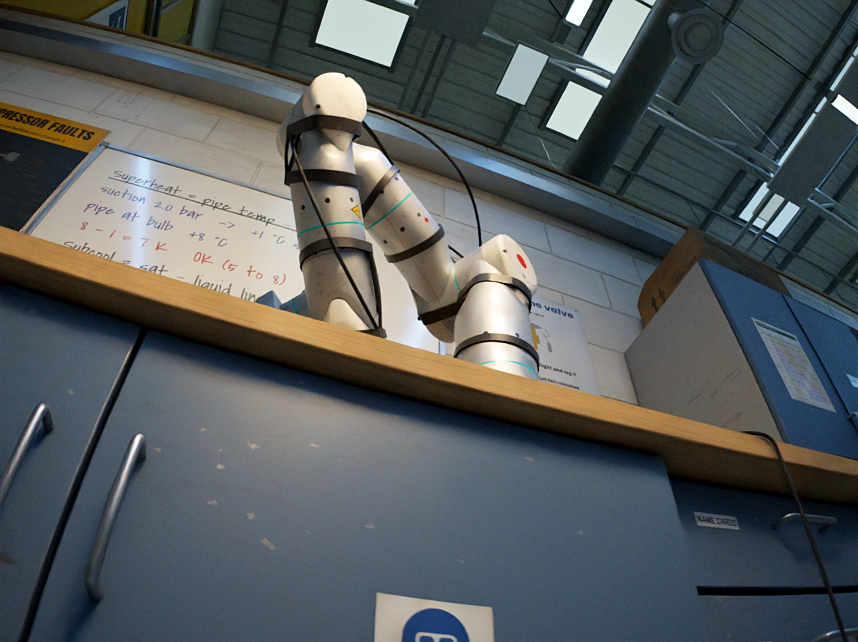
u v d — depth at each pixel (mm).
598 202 2484
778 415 1196
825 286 10617
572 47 7537
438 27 4565
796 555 673
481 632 425
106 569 343
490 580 464
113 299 487
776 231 9631
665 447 658
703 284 1591
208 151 1811
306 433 498
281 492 448
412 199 963
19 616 289
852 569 695
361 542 445
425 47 4742
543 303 1928
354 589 414
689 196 9245
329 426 514
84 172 1480
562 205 2389
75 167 1493
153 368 476
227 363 515
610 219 2436
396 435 537
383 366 554
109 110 1761
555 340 1810
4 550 313
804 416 1239
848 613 627
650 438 644
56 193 1397
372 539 451
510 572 476
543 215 2398
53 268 464
